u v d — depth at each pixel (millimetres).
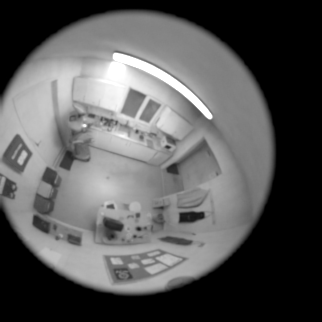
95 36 97
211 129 1535
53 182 1228
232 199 647
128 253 630
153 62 381
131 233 1095
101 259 388
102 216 1130
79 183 1867
